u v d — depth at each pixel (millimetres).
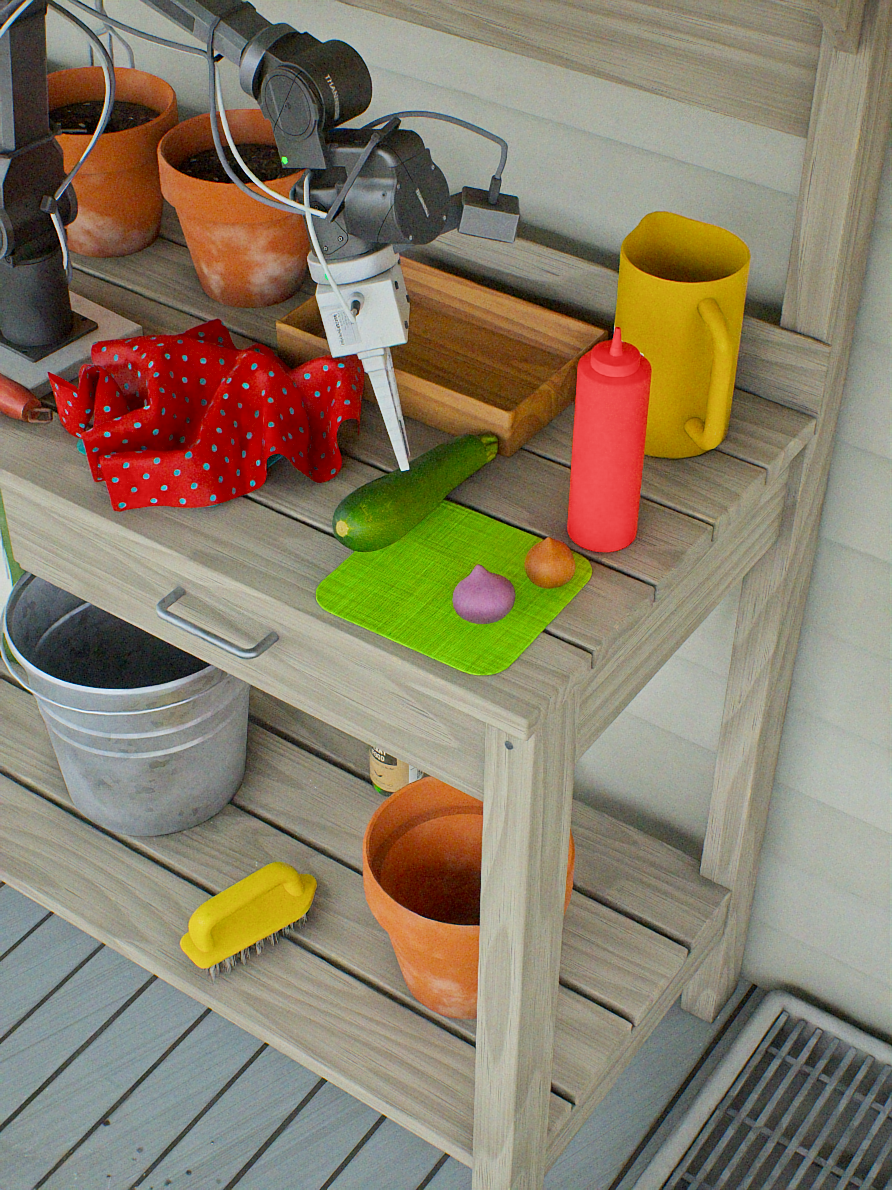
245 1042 2147
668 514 1485
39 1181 2007
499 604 1356
